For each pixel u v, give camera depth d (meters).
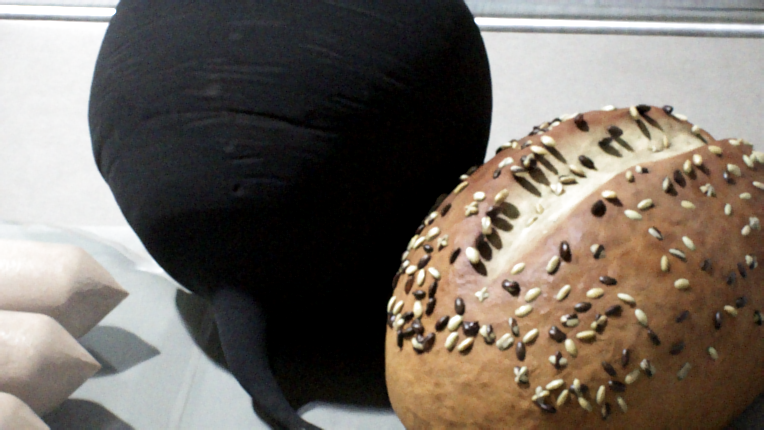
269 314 0.415
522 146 0.407
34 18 0.620
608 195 0.385
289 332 0.422
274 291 0.414
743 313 0.387
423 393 0.385
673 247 0.382
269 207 0.405
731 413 0.393
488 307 0.379
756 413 0.415
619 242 0.380
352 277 0.417
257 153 0.403
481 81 0.431
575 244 0.379
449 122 0.418
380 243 0.415
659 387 0.376
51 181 0.520
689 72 0.571
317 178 0.404
